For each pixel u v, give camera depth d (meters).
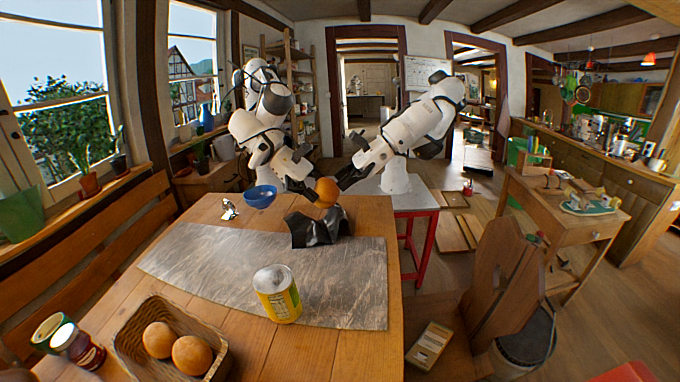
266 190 0.751
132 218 0.767
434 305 0.679
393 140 0.559
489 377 0.491
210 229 0.685
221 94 1.582
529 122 2.377
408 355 0.494
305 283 0.478
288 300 0.355
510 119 2.797
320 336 0.354
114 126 0.640
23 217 0.198
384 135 0.579
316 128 3.593
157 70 0.809
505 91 2.696
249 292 0.450
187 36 1.005
